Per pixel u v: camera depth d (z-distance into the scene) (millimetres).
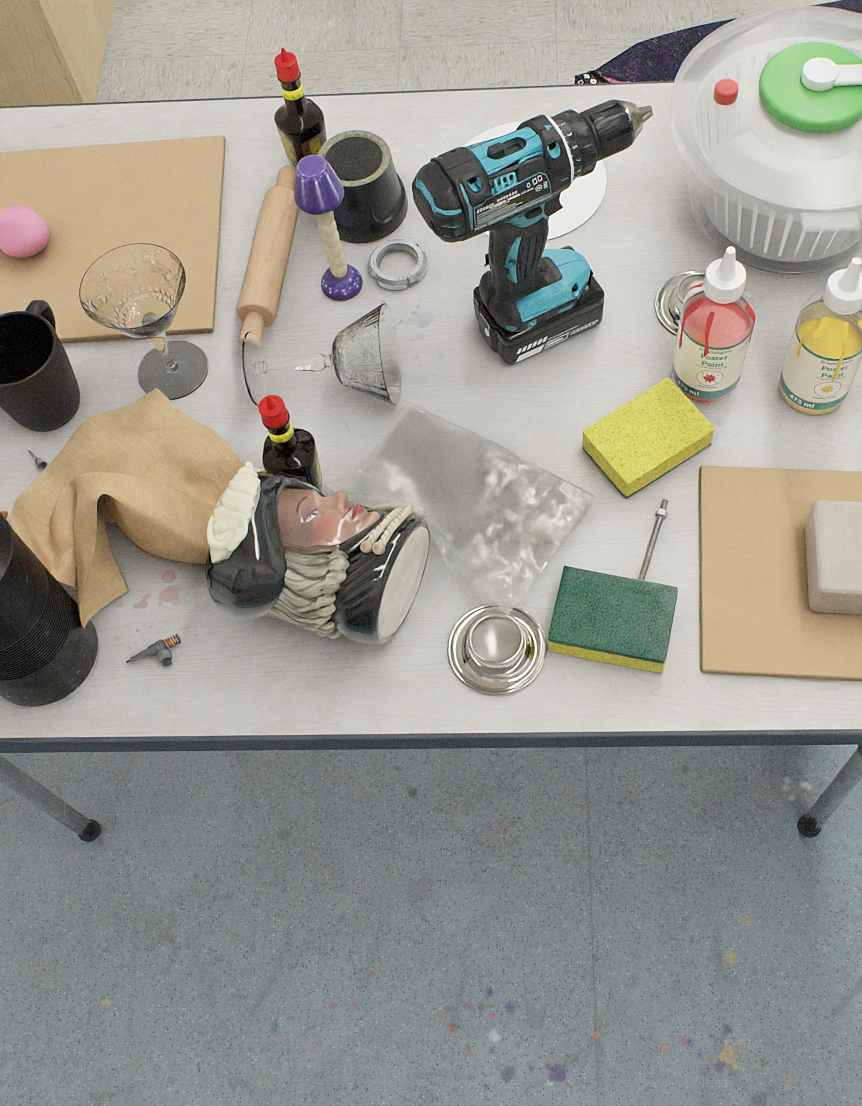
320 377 1194
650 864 1654
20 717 1053
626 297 1217
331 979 1610
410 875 1665
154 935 1648
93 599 1066
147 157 1326
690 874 1645
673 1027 1561
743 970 1587
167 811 1724
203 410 1185
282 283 1229
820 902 1620
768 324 1193
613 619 1028
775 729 1011
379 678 1051
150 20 2454
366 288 1240
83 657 1042
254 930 1644
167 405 1187
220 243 1278
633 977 1590
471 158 976
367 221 1243
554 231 1257
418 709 1036
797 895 1625
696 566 1081
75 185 1313
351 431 1165
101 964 1635
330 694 1047
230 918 1653
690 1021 1563
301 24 2424
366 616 977
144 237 1275
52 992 1622
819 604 1027
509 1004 1584
